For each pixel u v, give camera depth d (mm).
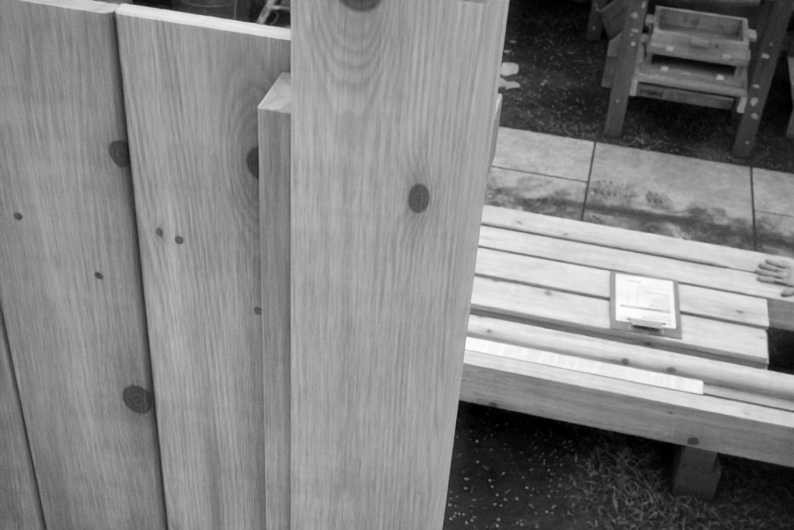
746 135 4038
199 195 710
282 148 619
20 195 745
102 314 794
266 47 636
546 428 2902
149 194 719
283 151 620
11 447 908
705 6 4240
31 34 668
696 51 3966
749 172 4013
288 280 674
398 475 735
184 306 770
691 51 3970
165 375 815
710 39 3928
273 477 784
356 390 698
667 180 3936
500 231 3135
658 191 3873
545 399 2647
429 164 588
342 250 636
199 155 691
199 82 660
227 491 877
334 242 634
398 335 663
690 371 2696
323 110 584
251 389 803
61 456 900
